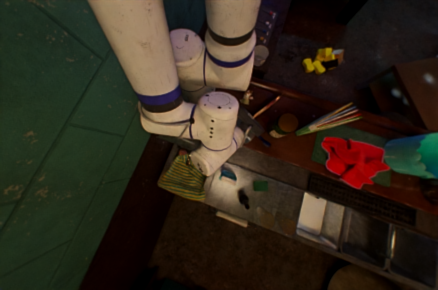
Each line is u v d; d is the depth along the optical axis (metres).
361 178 0.610
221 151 0.381
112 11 0.165
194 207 1.609
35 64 0.262
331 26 2.068
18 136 0.272
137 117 0.577
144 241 1.171
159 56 0.220
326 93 1.856
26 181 0.307
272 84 0.710
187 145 0.705
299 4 2.164
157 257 1.516
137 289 1.461
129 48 0.197
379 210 0.619
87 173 0.444
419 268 0.835
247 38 0.345
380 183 0.621
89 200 0.487
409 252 0.895
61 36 0.283
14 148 0.273
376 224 0.890
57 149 0.343
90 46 0.336
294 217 0.847
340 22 2.057
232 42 0.339
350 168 0.612
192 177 0.946
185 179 0.968
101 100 0.407
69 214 0.432
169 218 1.592
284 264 1.476
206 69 0.468
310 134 0.677
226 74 0.446
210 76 0.483
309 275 1.451
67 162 0.375
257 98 0.721
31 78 0.263
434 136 0.563
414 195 0.612
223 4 0.260
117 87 0.442
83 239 0.521
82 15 0.303
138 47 0.197
